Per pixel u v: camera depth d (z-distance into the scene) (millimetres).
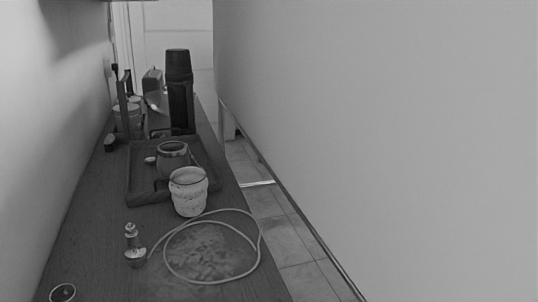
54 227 631
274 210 2136
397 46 354
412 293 365
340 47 472
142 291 505
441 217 316
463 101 278
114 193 779
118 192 784
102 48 1359
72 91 863
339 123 498
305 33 580
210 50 2787
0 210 420
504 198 245
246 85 1034
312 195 622
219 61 1473
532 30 204
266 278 547
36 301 460
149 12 2486
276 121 784
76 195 760
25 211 505
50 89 685
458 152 289
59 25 765
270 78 796
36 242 532
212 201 765
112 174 869
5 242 421
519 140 228
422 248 346
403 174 368
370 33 399
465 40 266
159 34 2578
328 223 568
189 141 1088
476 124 267
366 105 425
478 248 273
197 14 2628
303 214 726
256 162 2816
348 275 525
